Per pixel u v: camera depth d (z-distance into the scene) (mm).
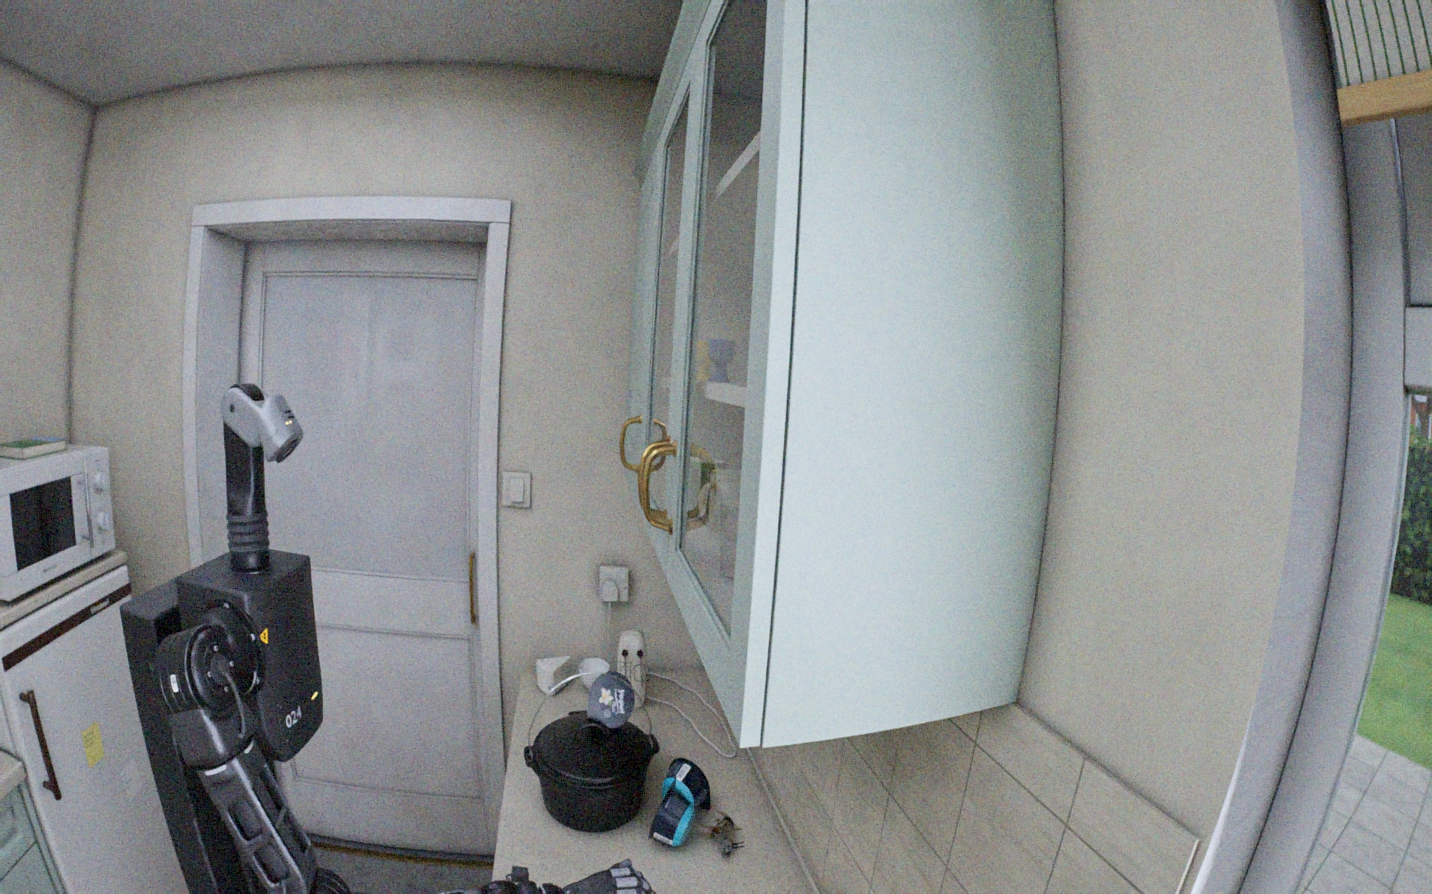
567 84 1527
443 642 1872
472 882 1824
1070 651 455
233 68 1172
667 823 986
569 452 1646
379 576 1783
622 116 1580
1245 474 292
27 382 911
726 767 1284
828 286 418
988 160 445
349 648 1780
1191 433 342
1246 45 255
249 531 592
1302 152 235
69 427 1139
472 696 1916
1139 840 335
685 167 808
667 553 822
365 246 1661
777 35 405
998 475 477
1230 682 288
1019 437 480
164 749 507
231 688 483
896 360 438
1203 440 330
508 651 1654
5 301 774
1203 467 330
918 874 631
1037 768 466
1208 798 287
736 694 456
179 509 1317
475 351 1801
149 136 1146
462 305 1788
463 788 1936
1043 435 488
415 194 1451
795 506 429
